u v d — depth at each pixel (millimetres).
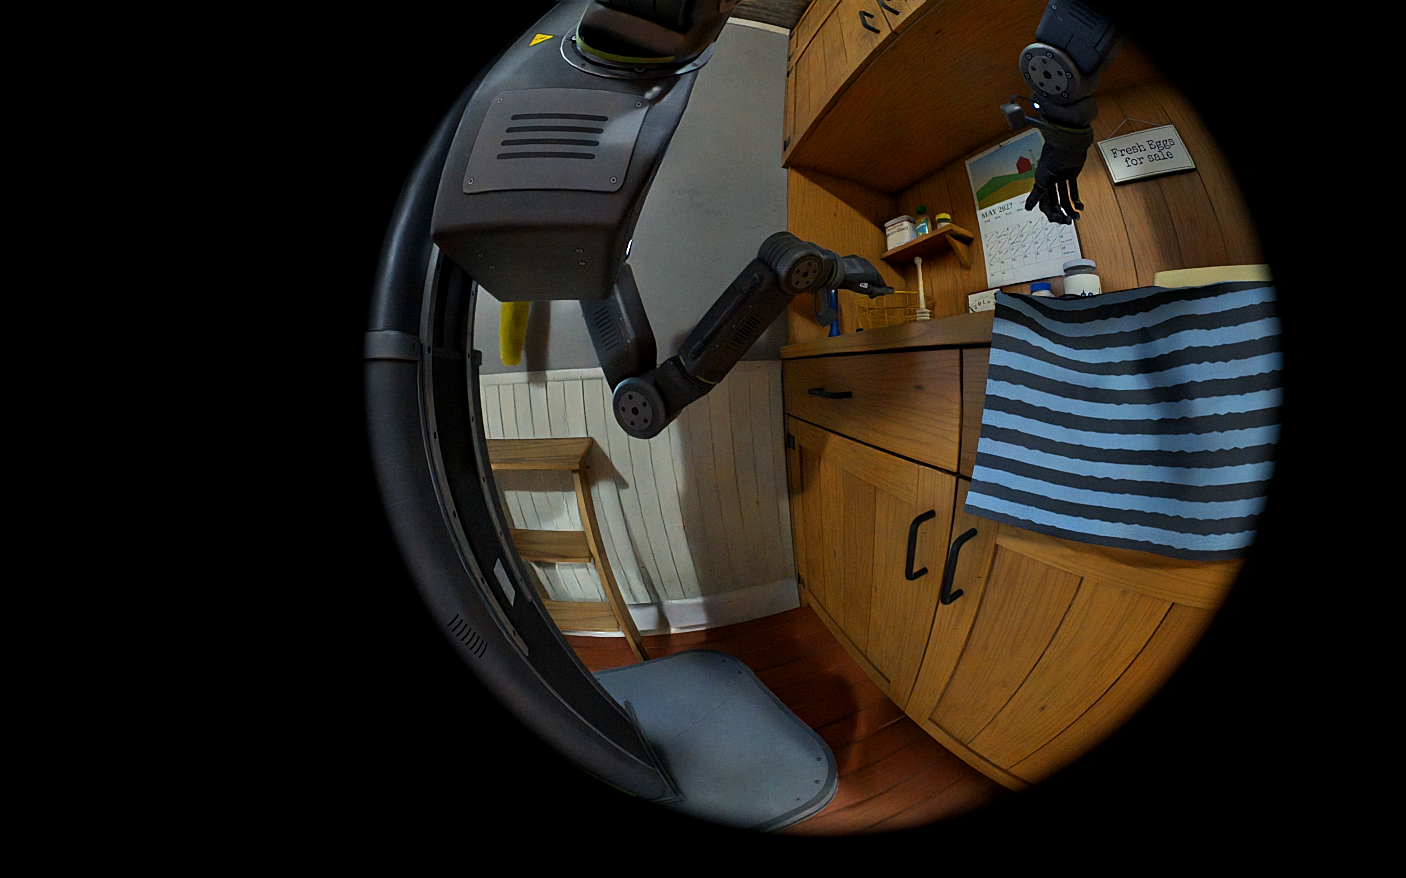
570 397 568
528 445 468
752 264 356
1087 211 420
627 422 362
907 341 371
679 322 703
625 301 349
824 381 608
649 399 358
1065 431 168
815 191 846
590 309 334
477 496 121
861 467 499
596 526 517
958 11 195
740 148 743
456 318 113
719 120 699
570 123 80
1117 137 265
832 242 878
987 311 263
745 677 360
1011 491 188
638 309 380
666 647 565
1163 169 197
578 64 59
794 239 350
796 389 745
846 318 906
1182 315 89
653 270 662
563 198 102
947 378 330
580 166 99
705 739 190
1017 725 136
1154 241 290
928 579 346
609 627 420
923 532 361
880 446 450
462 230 60
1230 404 52
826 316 382
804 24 631
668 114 117
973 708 215
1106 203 370
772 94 773
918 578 365
